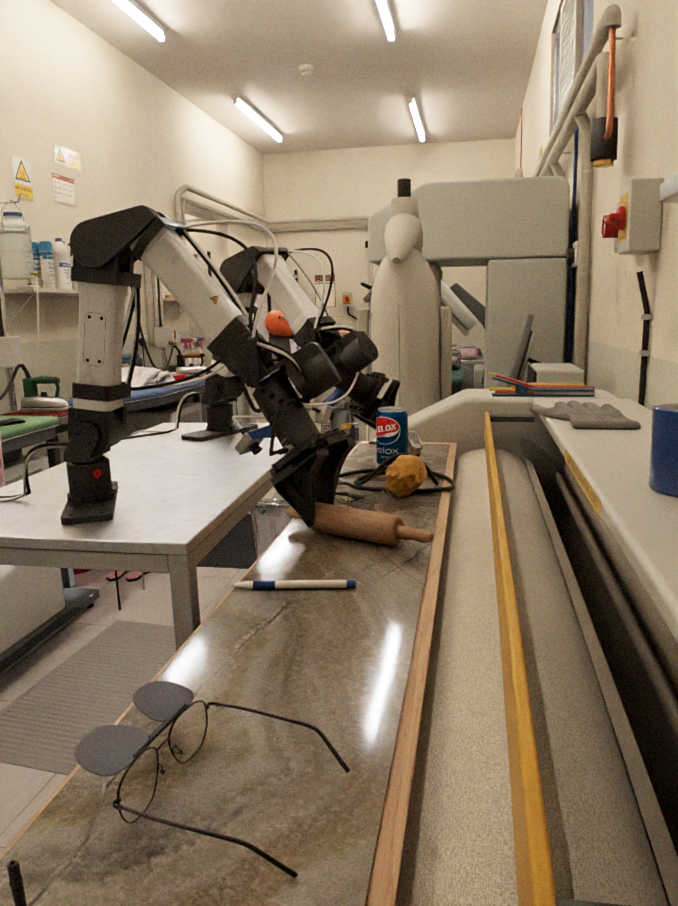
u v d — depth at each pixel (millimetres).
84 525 900
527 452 1405
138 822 408
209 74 4614
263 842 391
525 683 426
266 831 400
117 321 935
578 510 1159
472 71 4660
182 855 382
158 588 3253
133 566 841
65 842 391
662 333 1371
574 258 2364
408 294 1992
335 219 6900
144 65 4399
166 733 498
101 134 3969
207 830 401
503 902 359
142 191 4494
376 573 803
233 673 583
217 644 635
